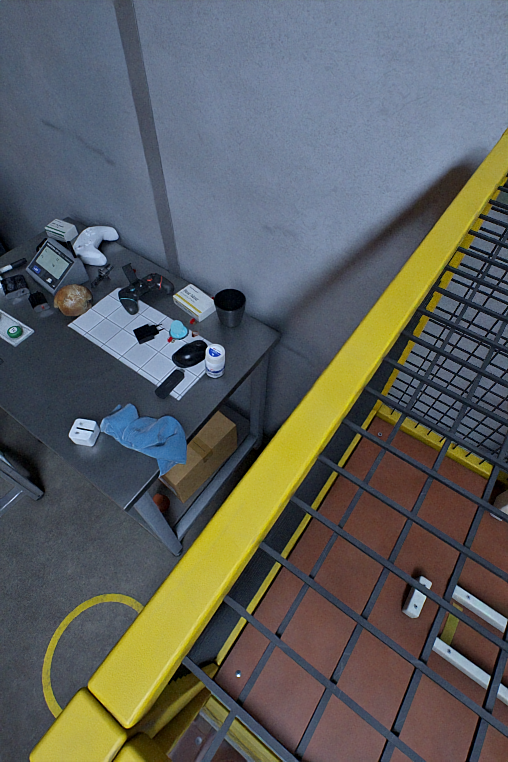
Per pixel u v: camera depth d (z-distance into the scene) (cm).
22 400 97.4
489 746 62.6
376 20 53.4
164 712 23.8
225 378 102.2
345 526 81.0
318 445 22.9
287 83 65.9
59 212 145.7
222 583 18.8
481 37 48.5
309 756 61.6
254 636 70.2
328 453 45.2
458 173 60.0
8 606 141.6
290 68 64.0
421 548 79.0
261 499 21.0
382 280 81.4
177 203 103.1
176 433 90.1
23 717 124.9
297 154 73.6
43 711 125.8
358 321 93.4
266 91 68.9
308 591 74.3
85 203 130.4
